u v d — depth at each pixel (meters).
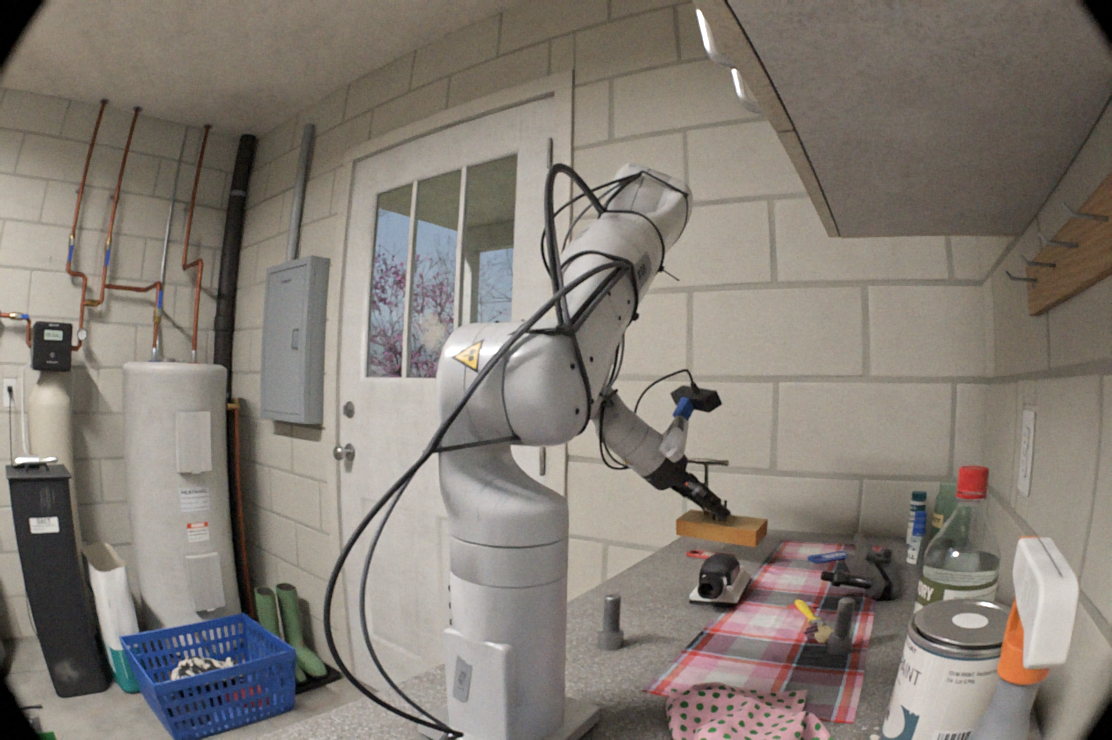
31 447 1.461
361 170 1.996
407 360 1.830
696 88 1.308
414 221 1.839
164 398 1.805
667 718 0.443
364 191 1.975
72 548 1.346
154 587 1.756
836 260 1.133
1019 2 0.183
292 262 2.057
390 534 1.843
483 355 0.400
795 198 1.183
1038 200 0.459
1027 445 0.581
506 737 0.379
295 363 2.009
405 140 1.862
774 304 1.210
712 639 0.631
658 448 0.911
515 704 0.387
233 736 1.377
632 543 1.374
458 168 1.740
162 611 1.754
